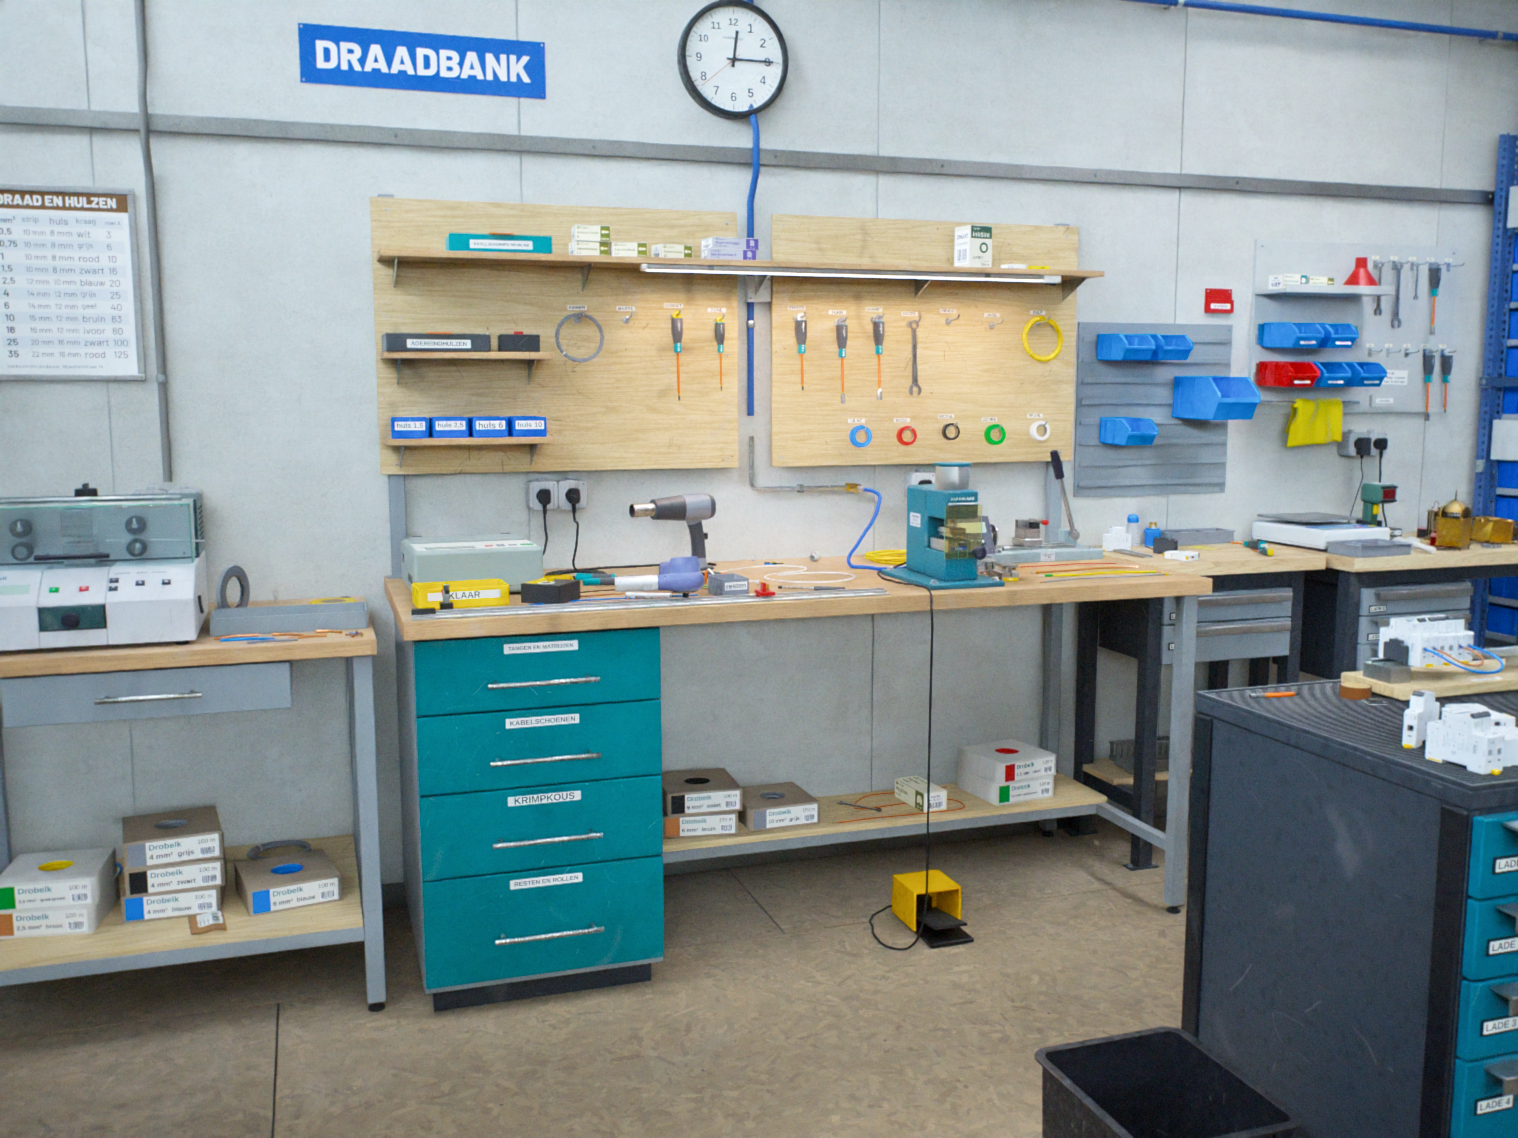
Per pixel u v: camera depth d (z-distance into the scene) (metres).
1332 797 1.883
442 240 3.400
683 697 3.818
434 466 3.465
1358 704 2.086
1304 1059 1.962
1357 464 4.465
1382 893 1.802
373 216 3.341
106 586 2.796
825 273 3.572
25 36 3.102
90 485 3.265
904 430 3.842
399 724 3.469
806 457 3.786
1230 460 4.303
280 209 3.321
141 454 3.292
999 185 3.925
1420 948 1.743
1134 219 4.081
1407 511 4.556
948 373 3.891
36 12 3.103
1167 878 3.588
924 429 3.890
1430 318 4.466
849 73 3.738
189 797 3.429
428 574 3.103
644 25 3.544
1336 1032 1.896
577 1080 2.725
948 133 3.854
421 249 3.387
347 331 3.407
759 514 3.820
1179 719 3.507
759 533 3.827
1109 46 3.980
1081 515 4.155
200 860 3.001
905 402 3.860
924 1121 2.573
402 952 3.342
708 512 3.579
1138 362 4.132
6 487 3.208
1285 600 3.896
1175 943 3.394
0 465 3.198
